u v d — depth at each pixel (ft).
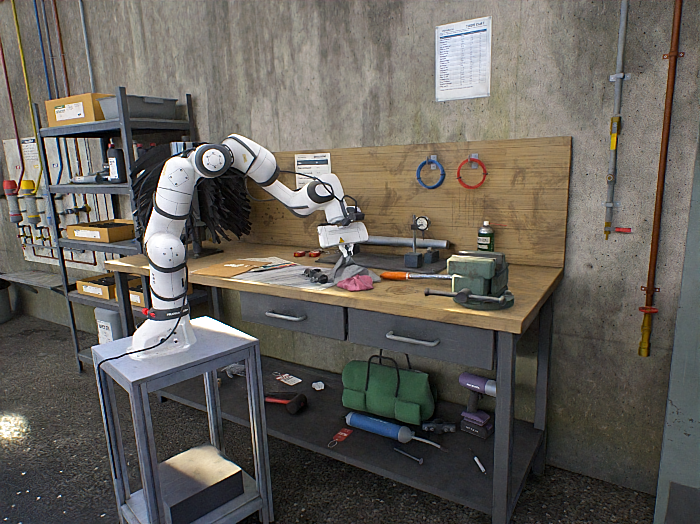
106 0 9.996
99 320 10.439
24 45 12.020
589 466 6.561
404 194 7.091
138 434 4.631
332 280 5.820
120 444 5.657
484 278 4.267
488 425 6.382
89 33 10.523
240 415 7.183
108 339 10.398
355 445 6.318
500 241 6.468
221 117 8.919
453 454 6.047
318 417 7.040
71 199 12.223
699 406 4.843
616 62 5.468
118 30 9.984
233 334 5.625
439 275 5.518
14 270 14.910
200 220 7.737
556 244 6.093
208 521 5.397
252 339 5.443
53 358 11.514
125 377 4.614
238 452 7.487
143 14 9.484
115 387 9.866
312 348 8.864
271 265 6.916
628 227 5.735
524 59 5.973
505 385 4.569
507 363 4.514
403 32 6.732
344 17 7.170
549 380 6.441
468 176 6.523
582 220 5.989
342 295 5.297
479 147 6.365
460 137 6.599
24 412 8.993
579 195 5.950
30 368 10.985
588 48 5.586
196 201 7.653
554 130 5.953
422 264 6.382
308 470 6.986
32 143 12.695
